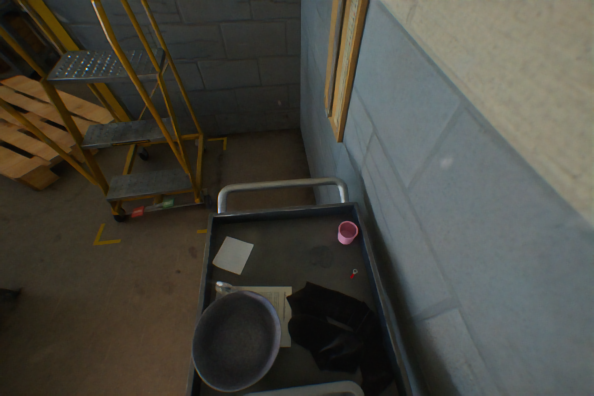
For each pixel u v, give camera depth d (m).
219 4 1.377
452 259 0.359
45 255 1.480
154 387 1.118
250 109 1.941
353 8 0.579
